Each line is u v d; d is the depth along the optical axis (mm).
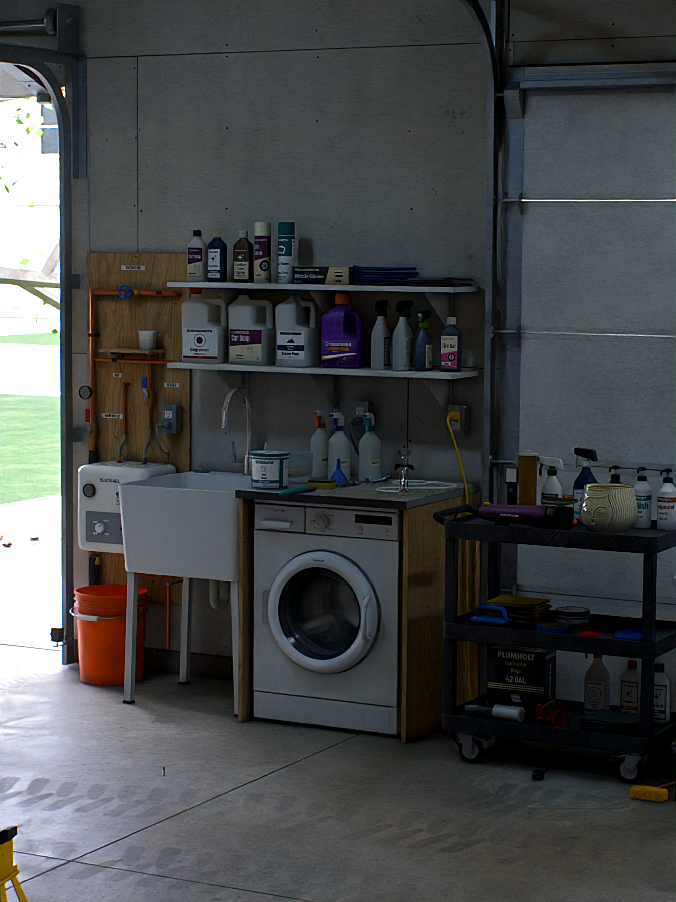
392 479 8313
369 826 6635
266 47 8472
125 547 8276
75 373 9022
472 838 6510
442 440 8264
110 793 7005
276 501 7938
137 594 8326
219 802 6903
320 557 7824
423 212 8219
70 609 9042
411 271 8264
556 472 7557
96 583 8998
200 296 8562
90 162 8897
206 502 8074
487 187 7972
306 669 7942
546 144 7909
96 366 8950
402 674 7707
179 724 8006
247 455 8586
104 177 8872
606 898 5926
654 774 7309
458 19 8085
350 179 8351
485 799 6965
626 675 7458
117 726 7965
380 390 8369
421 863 6245
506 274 8025
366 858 6291
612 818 6748
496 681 7631
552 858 6306
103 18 8809
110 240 8885
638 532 7299
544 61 7940
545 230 7940
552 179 7910
